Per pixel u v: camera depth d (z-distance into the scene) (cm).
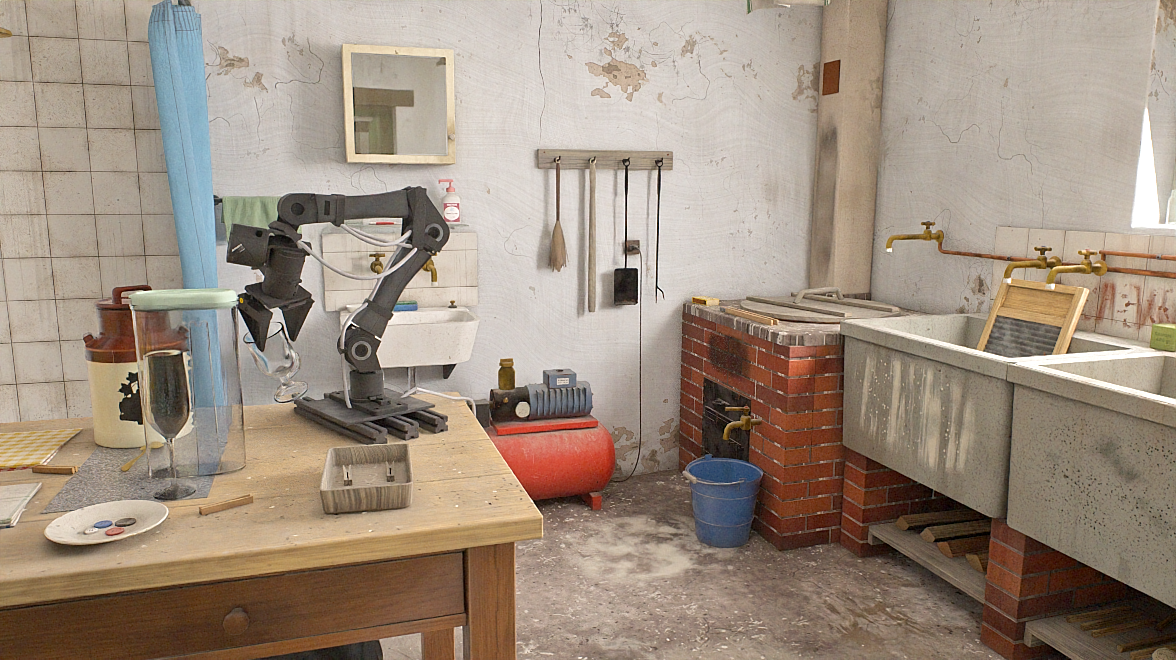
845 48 351.7
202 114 279.2
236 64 297.9
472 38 321.9
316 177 312.7
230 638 109.9
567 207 344.9
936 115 329.7
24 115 279.2
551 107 336.1
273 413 167.6
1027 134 287.8
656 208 357.6
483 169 331.7
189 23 268.4
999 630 230.9
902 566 286.4
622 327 361.6
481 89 326.2
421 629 118.3
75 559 101.3
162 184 295.7
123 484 126.5
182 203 272.2
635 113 347.5
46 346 292.6
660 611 255.2
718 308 347.9
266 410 169.8
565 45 333.7
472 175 330.7
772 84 364.9
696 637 240.4
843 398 290.2
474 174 330.9
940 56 326.0
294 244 149.4
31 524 111.7
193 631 108.3
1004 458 223.2
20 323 288.9
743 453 318.7
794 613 254.3
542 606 257.8
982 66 305.6
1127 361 223.7
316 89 307.6
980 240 310.8
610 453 334.0
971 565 258.4
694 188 361.4
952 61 320.0
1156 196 252.8
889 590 269.1
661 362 370.3
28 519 113.3
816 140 375.6
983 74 305.4
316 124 309.5
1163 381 228.4
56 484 126.8
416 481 129.3
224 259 307.3
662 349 369.3
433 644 185.2
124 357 140.9
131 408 142.8
